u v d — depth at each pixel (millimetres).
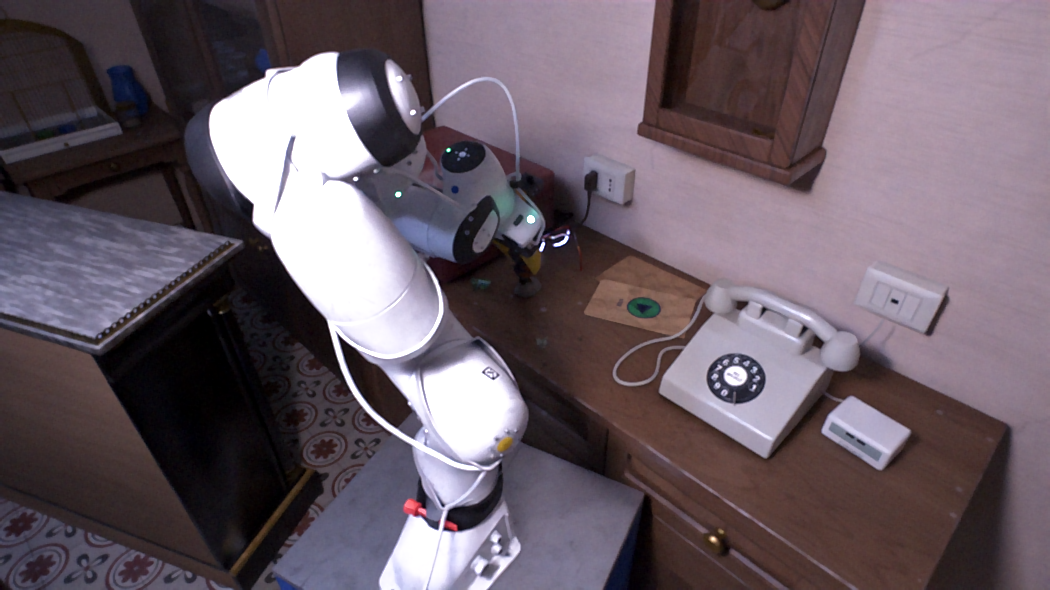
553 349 1142
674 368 1020
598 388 1061
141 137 2322
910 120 921
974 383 1025
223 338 1439
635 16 1175
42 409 1386
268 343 2502
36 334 1140
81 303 1203
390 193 744
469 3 1482
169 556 1706
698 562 1027
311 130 520
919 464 928
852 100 966
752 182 1154
